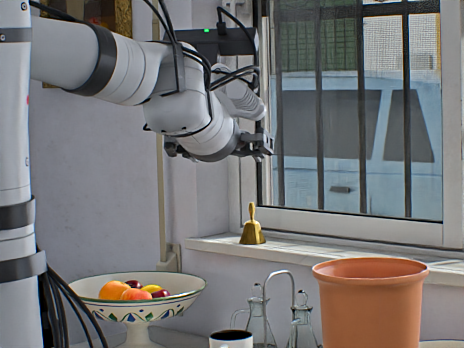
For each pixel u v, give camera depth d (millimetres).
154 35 2310
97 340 2290
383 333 1433
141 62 1058
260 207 2324
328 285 1455
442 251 1989
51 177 2690
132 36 2420
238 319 2252
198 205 2317
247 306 2230
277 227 2291
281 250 2121
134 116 2438
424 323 1911
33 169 2745
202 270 2319
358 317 1434
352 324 1439
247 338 1906
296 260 2088
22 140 897
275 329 2178
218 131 1263
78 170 2606
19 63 886
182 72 1114
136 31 2409
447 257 1981
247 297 2228
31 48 983
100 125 2530
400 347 1444
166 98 1119
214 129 1245
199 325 2341
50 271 941
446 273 1840
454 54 1938
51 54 992
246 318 2235
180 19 2302
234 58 2334
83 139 2582
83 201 2602
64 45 997
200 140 1251
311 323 2106
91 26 1024
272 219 2299
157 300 2017
